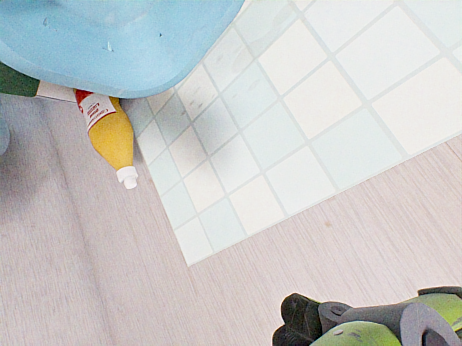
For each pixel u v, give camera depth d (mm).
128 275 559
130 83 349
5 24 232
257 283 357
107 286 619
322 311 88
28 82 362
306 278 313
